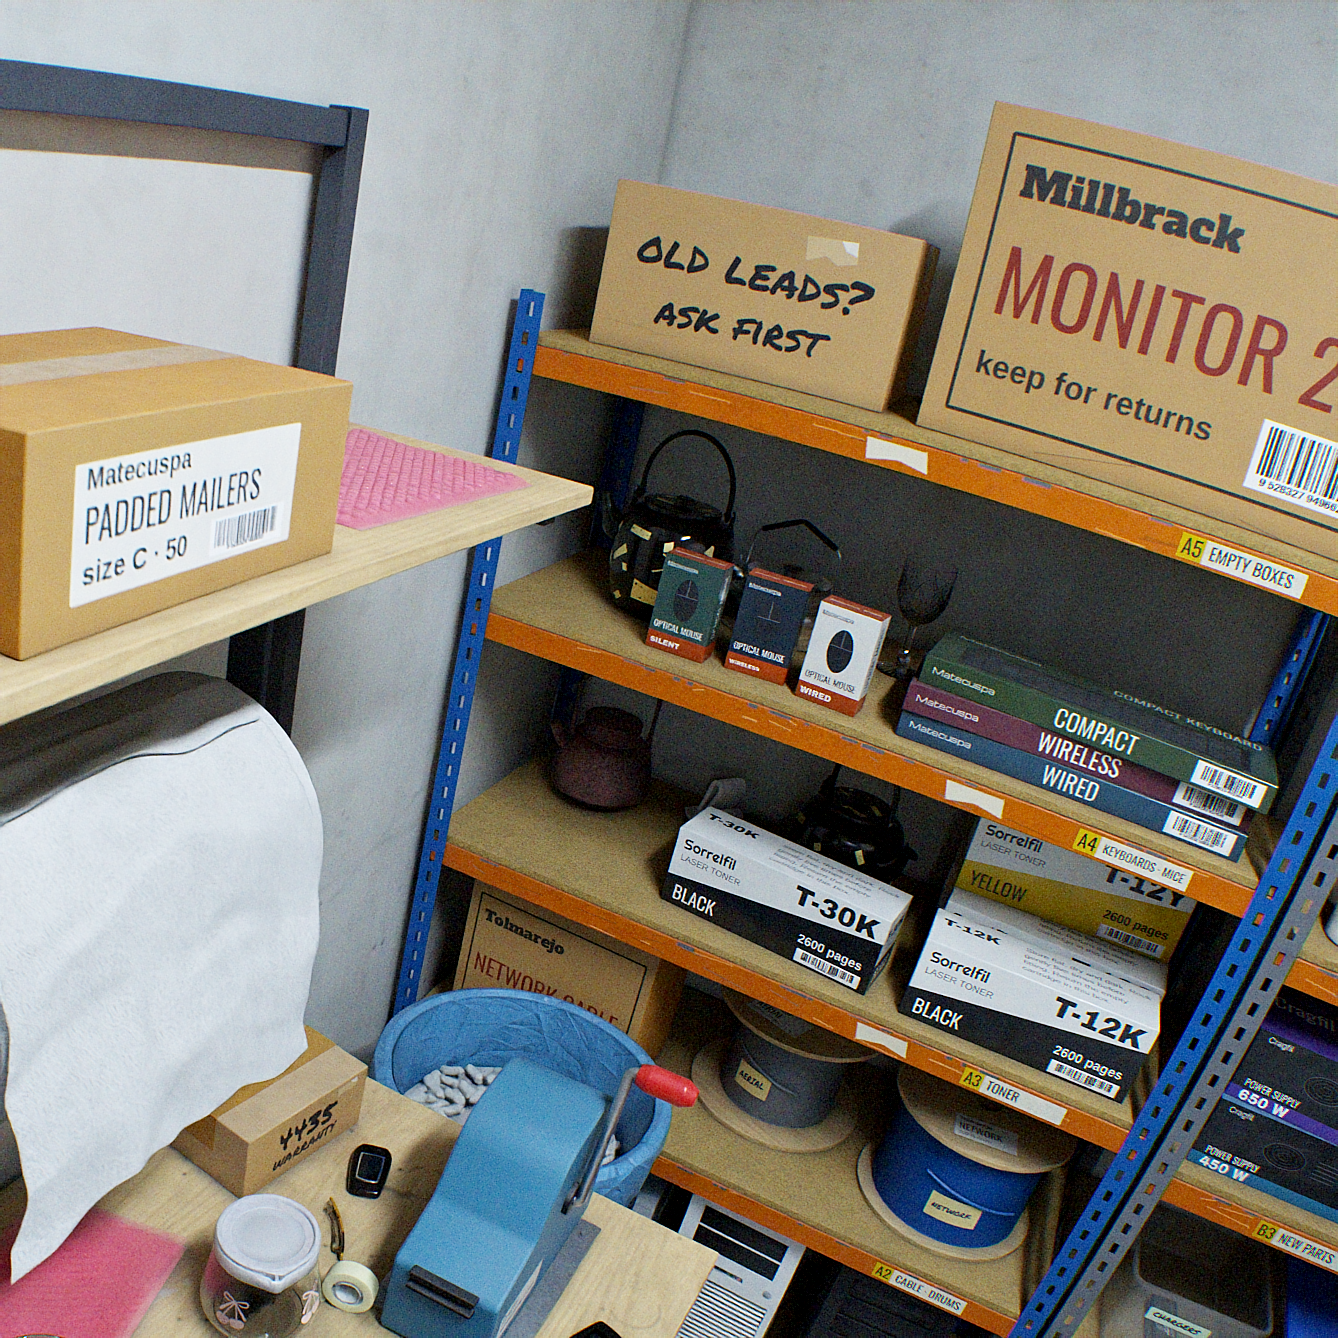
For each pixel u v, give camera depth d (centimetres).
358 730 172.5
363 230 130.6
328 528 86.5
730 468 175.3
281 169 115.5
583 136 164.8
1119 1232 159.1
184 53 98.9
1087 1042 157.6
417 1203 142.7
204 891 93.6
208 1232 134.6
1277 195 115.3
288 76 110.9
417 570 170.2
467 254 150.7
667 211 154.3
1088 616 180.2
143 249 104.6
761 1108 204.4
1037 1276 179.4
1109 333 131.0
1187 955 183.0
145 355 81.8
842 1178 195.7
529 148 153.6
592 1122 125.7
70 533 64.5
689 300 157.4
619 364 158.9
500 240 156.3
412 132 131.0
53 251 96.2
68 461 62.3
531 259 165.3
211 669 137.5
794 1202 189.7
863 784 209.3
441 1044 191.7
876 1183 193.0
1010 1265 181.2
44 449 60.5
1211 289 122.9
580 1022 191.0
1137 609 175.7
